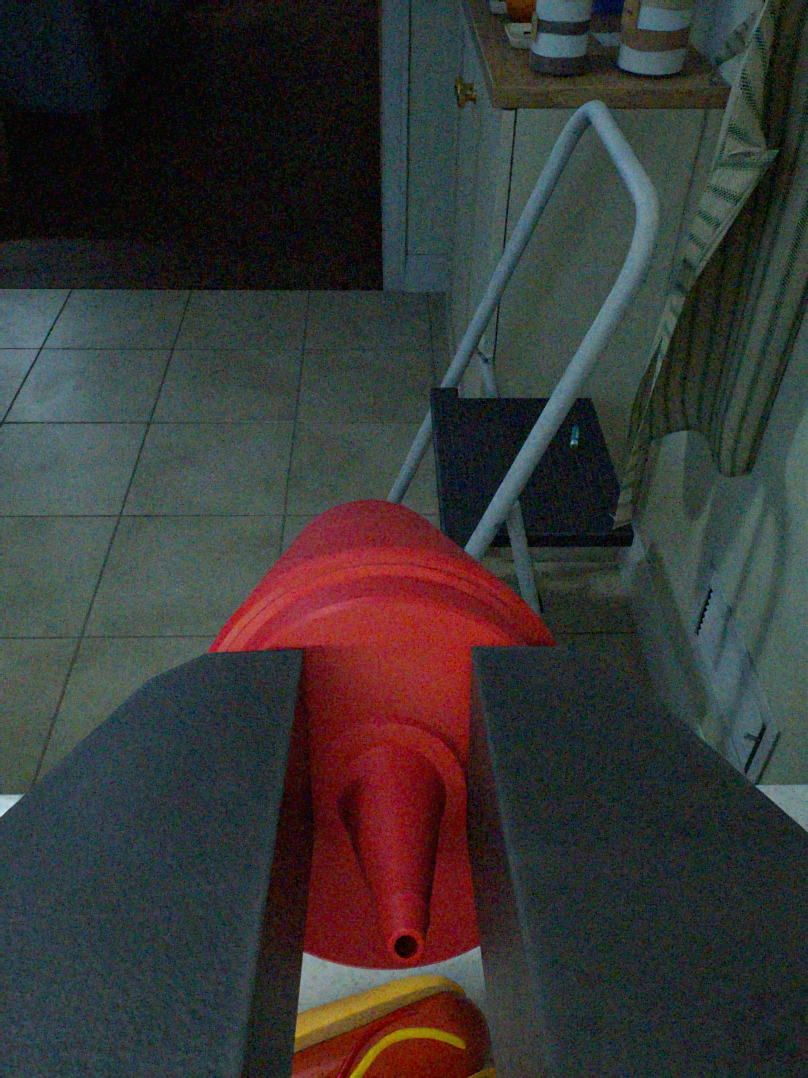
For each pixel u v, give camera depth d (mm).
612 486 1228
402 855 83
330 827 104
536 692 90
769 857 70
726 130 943
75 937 63
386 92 2311
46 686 1564
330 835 104
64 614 1690
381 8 2362
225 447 2083
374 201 3155
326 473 2016
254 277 2716
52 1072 55
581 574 1788
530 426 1333
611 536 1161
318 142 3582
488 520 1074
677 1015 58
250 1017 58
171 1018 58
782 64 916
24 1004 59
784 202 966
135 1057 55
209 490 1966
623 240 1386
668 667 1505
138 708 88
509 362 1517
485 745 85
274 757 81
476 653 97
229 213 3061
